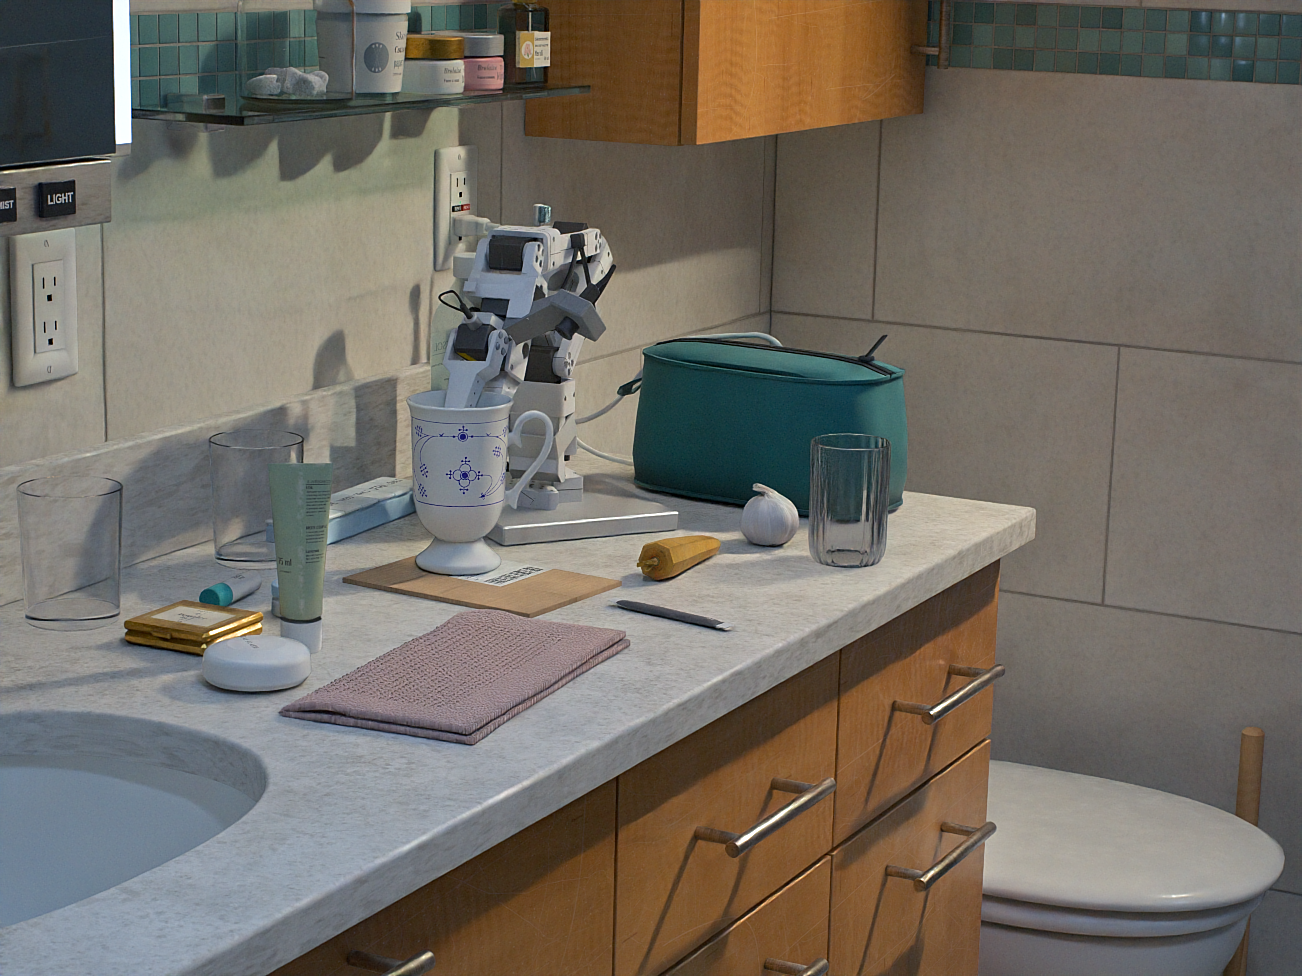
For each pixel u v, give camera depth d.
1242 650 2.961
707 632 1.936
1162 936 2.573
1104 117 2.925
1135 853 2.644
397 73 2.195
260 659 1.751
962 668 2.299
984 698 2.398
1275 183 2.850
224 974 1.332
